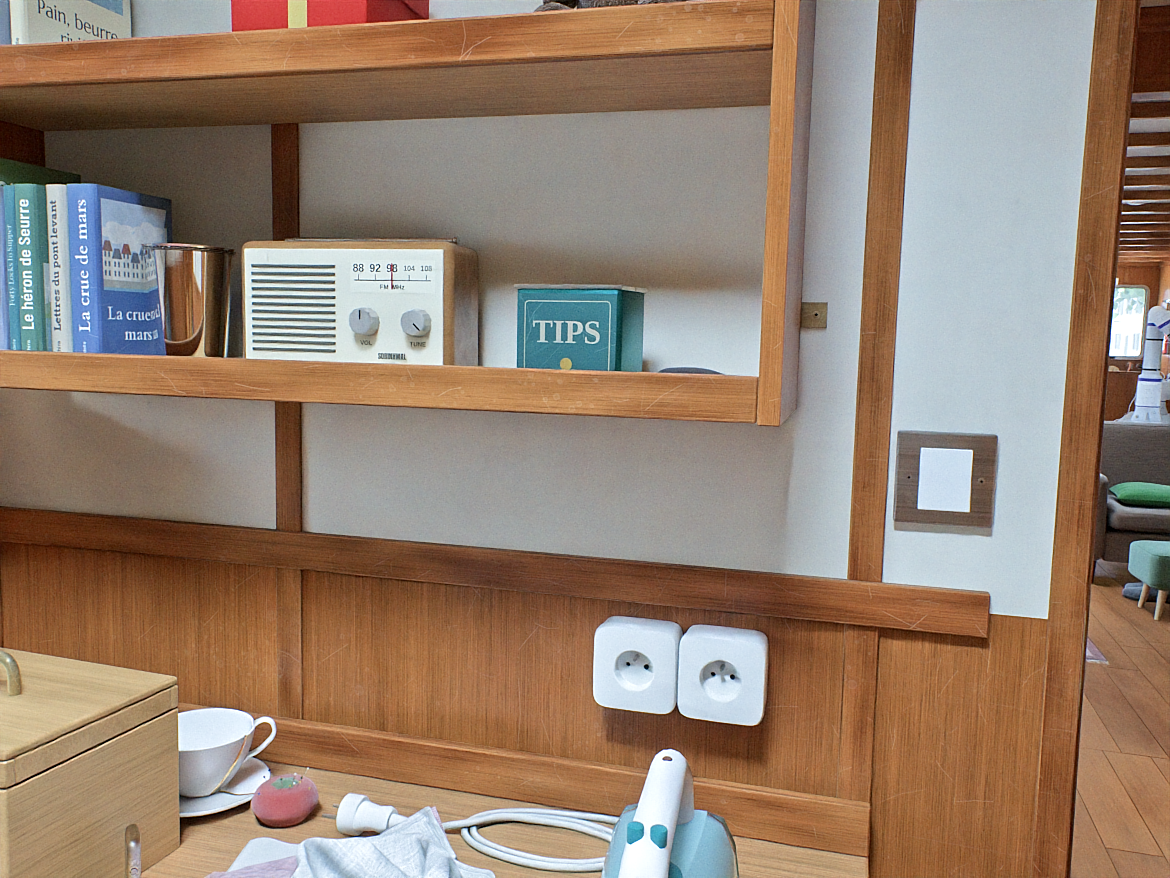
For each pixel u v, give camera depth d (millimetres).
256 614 1112
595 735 1013
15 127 1087
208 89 898
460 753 1028
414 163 1007
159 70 861
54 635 1192
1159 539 5150
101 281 947
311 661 1098
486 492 1021
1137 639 4314
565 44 761
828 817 928
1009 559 887
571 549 1001
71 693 851
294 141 1036
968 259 872
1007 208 860
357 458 1058
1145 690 3680
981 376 879
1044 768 896
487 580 1018
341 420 1059
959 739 914
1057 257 853
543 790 1006
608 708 1007
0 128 1069
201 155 1074
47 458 1170
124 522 1135
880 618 913
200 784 981
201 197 1079
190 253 954
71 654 1188
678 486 964
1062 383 861
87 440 1152
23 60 898
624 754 1007
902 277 889
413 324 886
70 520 1156
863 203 892
